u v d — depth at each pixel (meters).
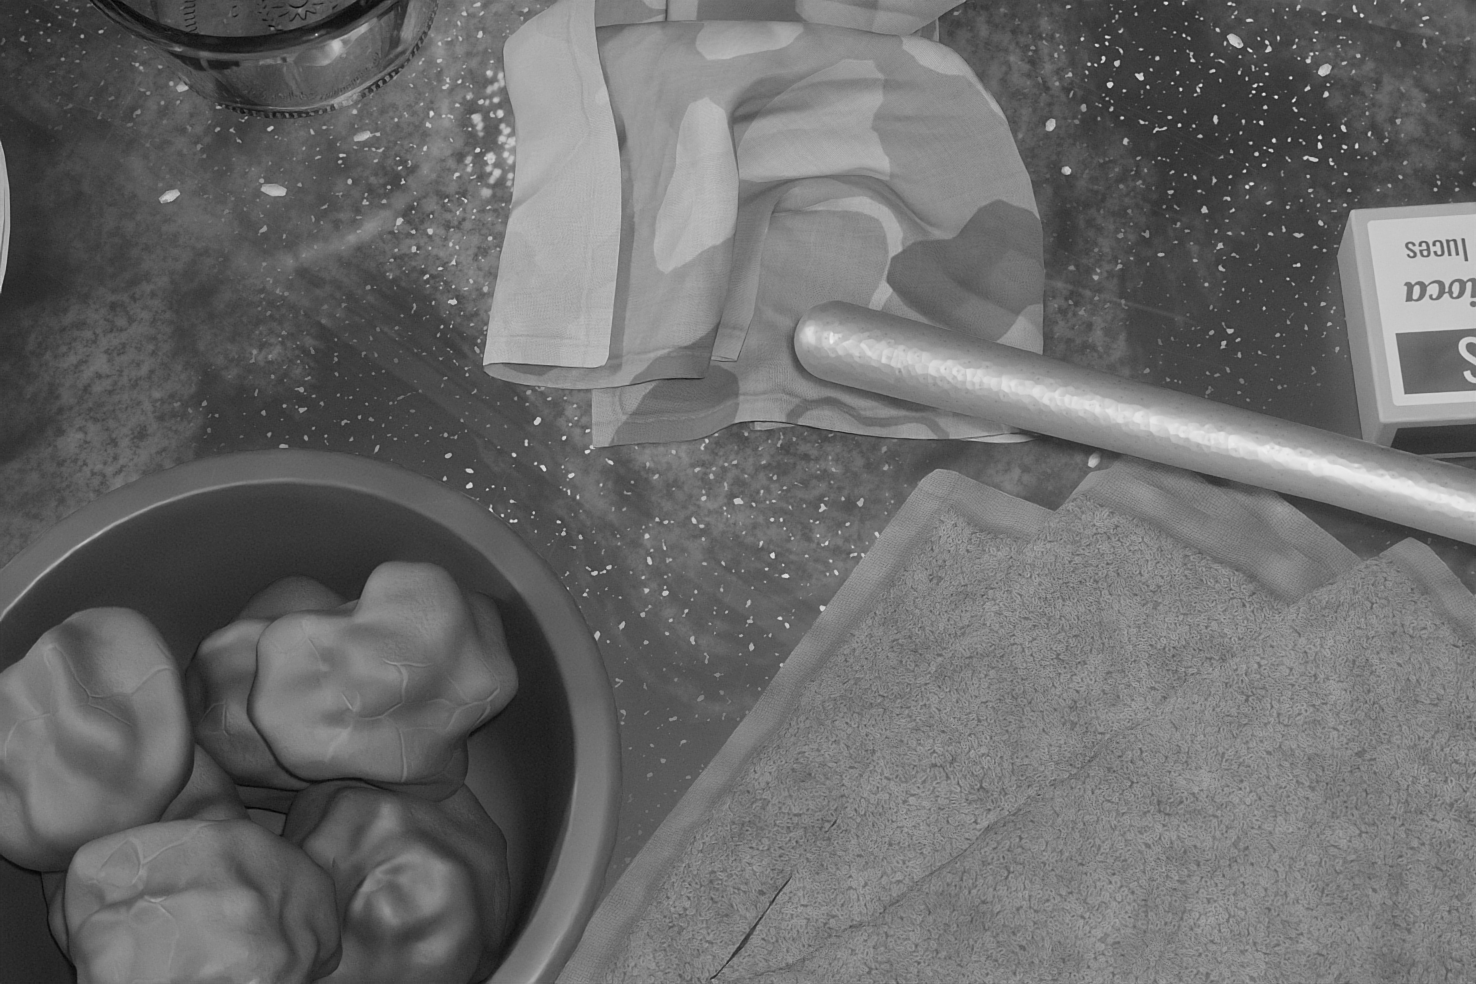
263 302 0.708
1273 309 0.687
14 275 0.717
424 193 0.720
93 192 0.727
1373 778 0.600
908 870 0.604
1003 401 0.594
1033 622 0.628
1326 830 0.595
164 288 0.712
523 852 0.632
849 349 0.602
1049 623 0.628
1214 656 0.622
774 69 0.672
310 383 0.697
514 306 0.689
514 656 0.610
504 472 0.682
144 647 0.578
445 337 0.700
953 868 0.597
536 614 0.589
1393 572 0.626
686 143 0.679
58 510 0.686
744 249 0.683
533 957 0.555
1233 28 0.725
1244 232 0.698
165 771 0.572
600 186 0.700
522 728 0.623
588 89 0.703
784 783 0.626
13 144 0.735
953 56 0.692
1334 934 0.587
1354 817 0.596
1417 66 0.716
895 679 0.635
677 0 0.709
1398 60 0.717
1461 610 0.622
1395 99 0.712
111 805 0.572
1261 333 0.685
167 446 0.692
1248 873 0.591
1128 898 0.591
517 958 0.556
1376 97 0.712
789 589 0.663
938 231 0.698
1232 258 0.695
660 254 0.685
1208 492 0.653
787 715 0.639
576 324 0.686
